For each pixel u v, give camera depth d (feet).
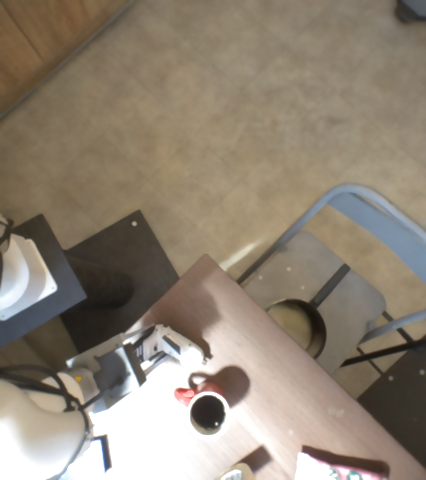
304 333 3.409
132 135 5.321
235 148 5.288
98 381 1.792
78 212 5.150
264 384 2.445
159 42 5.539
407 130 5.319
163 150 5.286
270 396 2.434
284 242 3.419
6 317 2.431
